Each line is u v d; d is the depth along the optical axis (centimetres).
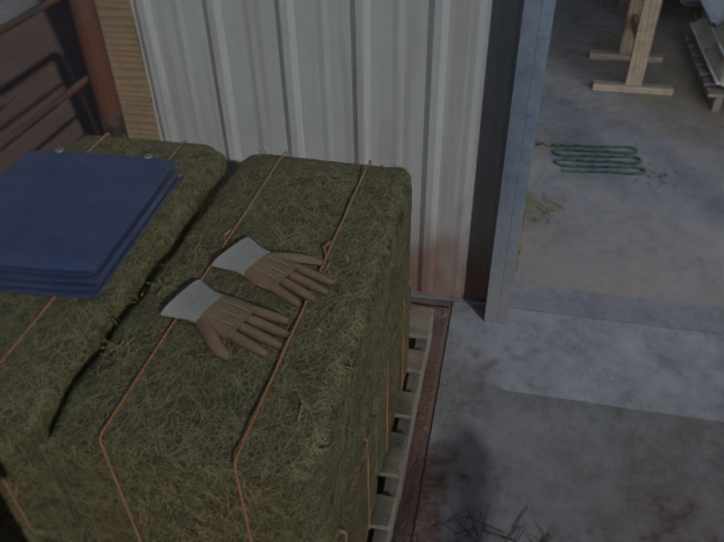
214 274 137.8
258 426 108.5
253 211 155.2
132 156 161.3
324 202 158.1
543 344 240.5
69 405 113.1
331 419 111.9
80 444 108.9
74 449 109.9
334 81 216.0
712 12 400.2
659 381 226.5
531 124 200.0
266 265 135.8
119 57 225.0
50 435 109.9
